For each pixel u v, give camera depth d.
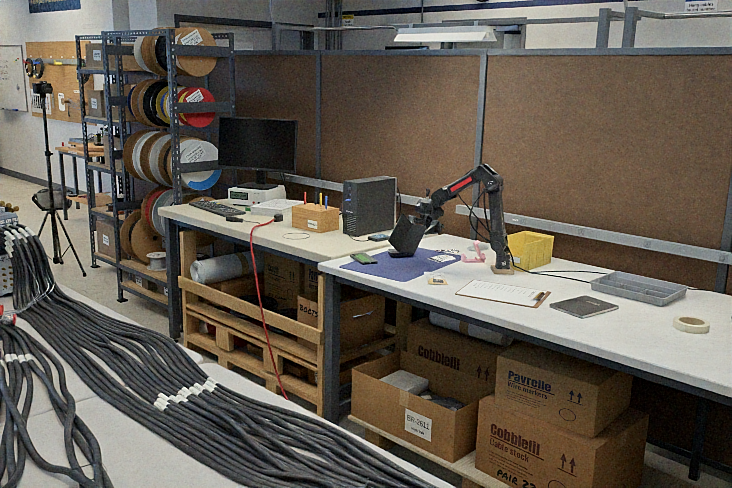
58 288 2.935
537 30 6.773
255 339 3.873
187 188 4.738
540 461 2.647
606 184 3.179
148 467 1.751
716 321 2.515
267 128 4.363
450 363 3.320
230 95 4.626
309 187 4.598
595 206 3.232
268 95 4.746
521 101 3.415
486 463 2.842
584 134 3.216
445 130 3.759
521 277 3.000
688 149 2.912
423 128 3.861
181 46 4.321
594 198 3.229
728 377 2.052
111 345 2.418
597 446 2.489
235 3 7.963
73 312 2.789
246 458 1.778
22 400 2.086
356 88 4.168
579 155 3.248
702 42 5.776
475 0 7.201
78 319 2.713
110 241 5.883
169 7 7.416
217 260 4.254
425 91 3.813
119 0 5.936
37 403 2.069
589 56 3.144
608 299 2.732
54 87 9.275
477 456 2.871
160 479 1.701
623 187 3.127
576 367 2.648
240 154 4.448
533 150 3.410
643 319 2.518
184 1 7.523
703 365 2.132
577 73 3.195
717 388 2.018
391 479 1.698
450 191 3.084
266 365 3.816
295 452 1.781
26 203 8.832
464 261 3.202
